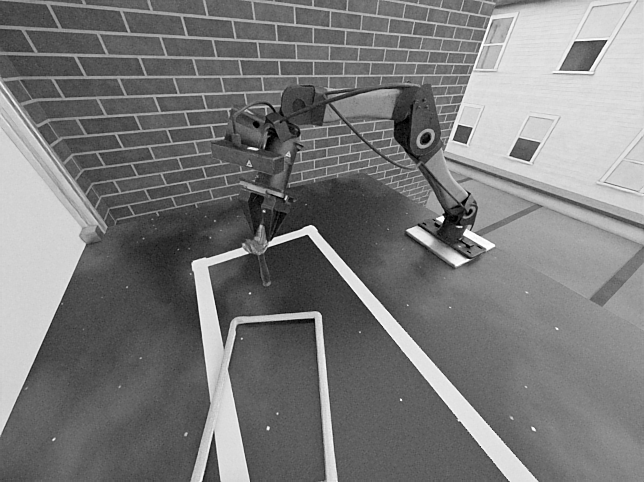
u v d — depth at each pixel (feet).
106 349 1.362
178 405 1.145
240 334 1.449
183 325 1.493
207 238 2.233
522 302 1.676
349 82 4.496
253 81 3.714
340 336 1.447
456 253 2.046
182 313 1.564
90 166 3.316
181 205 4.228
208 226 2.396
